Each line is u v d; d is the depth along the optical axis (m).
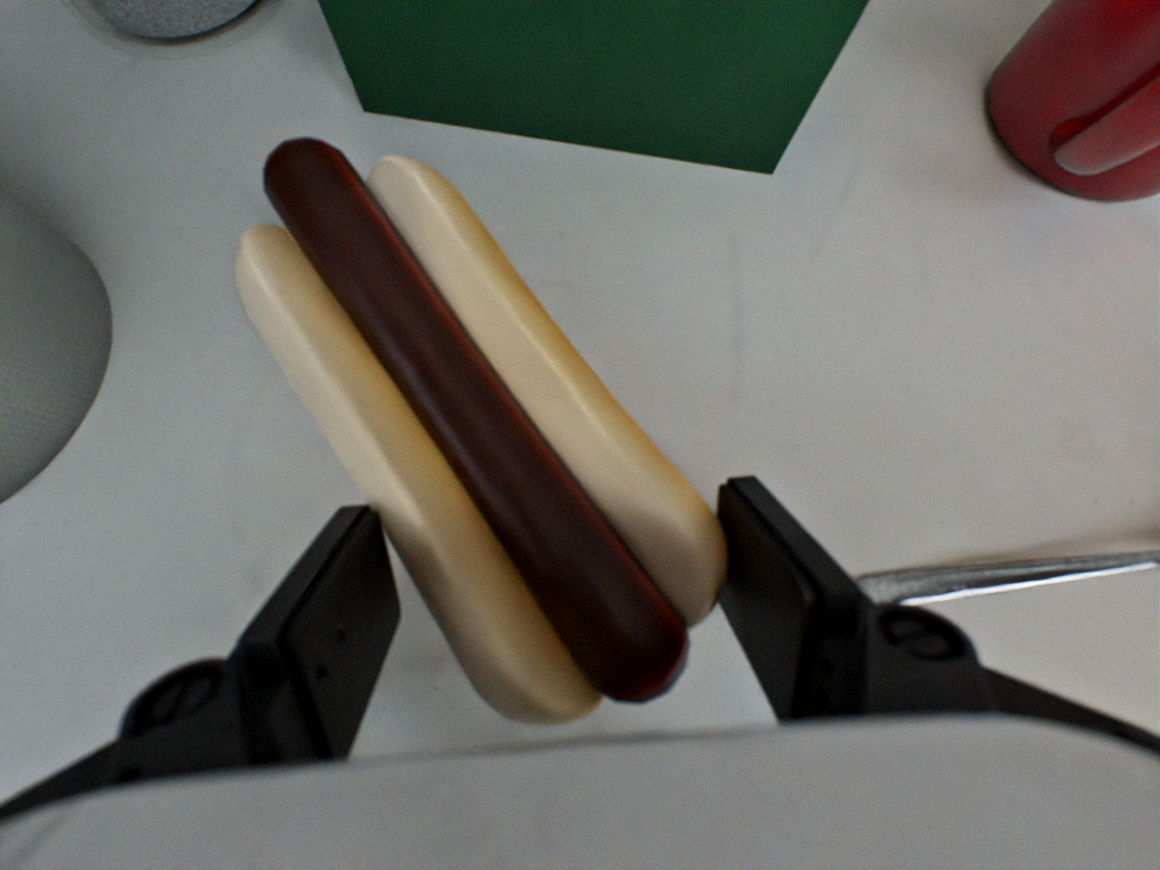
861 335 0.156
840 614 0.069
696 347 0.154
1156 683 0.131
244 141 0.172
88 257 0.159
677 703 0.127
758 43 0.132
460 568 0.093
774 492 0.142
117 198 0.165
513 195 0.168
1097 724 0.056
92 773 0.058
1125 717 0.128
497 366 0.117
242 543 0.136
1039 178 0.174
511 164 0.172
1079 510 0.143
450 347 0.111
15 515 0.137
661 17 0.130
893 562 0.138
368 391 0.109
